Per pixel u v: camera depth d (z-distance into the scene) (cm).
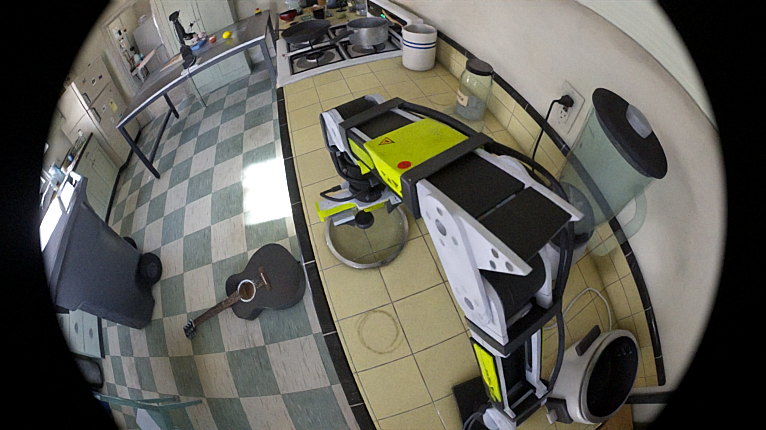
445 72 86.8
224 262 147.3
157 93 126.3
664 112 19.1
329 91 82.0
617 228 38.6
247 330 125.6
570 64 38.5
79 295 49.9
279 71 93.5
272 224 160.6
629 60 22.3
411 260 51.9
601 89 22.3
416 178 17.2
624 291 37.3
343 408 104.4
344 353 43.0
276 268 133.7
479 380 37.5
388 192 45.9
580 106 41.1
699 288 13.7
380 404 37.5
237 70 256.9
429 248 53.0
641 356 27.3
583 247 37.7
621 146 18.2
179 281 139.1
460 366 40.6
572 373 28.4
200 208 169.6
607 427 23.5
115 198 185.5
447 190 16.3
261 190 174.8
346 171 36.4
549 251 38.2
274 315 131.0
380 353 42.8
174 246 153.1
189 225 162.3
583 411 20.8
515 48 52.7
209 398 98.5
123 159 196.2
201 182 183.0
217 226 161.1
